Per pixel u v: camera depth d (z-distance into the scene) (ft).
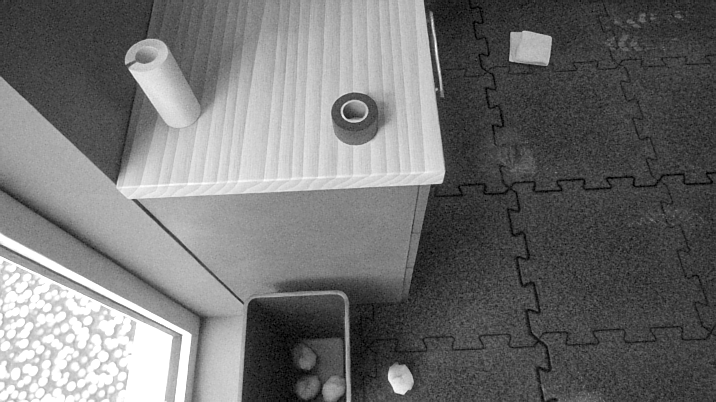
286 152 2.292
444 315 4.853
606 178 5.434
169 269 3.410
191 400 4.435
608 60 6.145
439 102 5.970
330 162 2.259
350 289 4.109
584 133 5.697
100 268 3.052
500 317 4.822
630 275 4.952
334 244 3.124
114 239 2.872
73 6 1.999
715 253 5.015
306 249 3.189
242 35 2.621
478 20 6.522
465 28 6.470
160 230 2.774
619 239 5.122
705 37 6.243
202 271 3.476
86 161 2.070
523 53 6.151
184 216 2.652
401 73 2.467
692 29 6.308
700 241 5.077
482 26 6.473
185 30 2.654
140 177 2.265
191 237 2.930
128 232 2.784
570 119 5.788
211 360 4.596
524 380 4.563
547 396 4.496
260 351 3.874
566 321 4.780
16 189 2.273
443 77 6.133
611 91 5.939
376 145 2.289
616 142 5.628
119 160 2.311
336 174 2.230
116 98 2.311
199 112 2.391
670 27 6.337
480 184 5.464
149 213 2.599
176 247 3.027
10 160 2.041
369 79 2.459
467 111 5.896
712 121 5.699
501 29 6.437
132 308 3.567
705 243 5.066
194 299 4.160
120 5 2.394
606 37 6.307
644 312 4.788
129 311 3.591
